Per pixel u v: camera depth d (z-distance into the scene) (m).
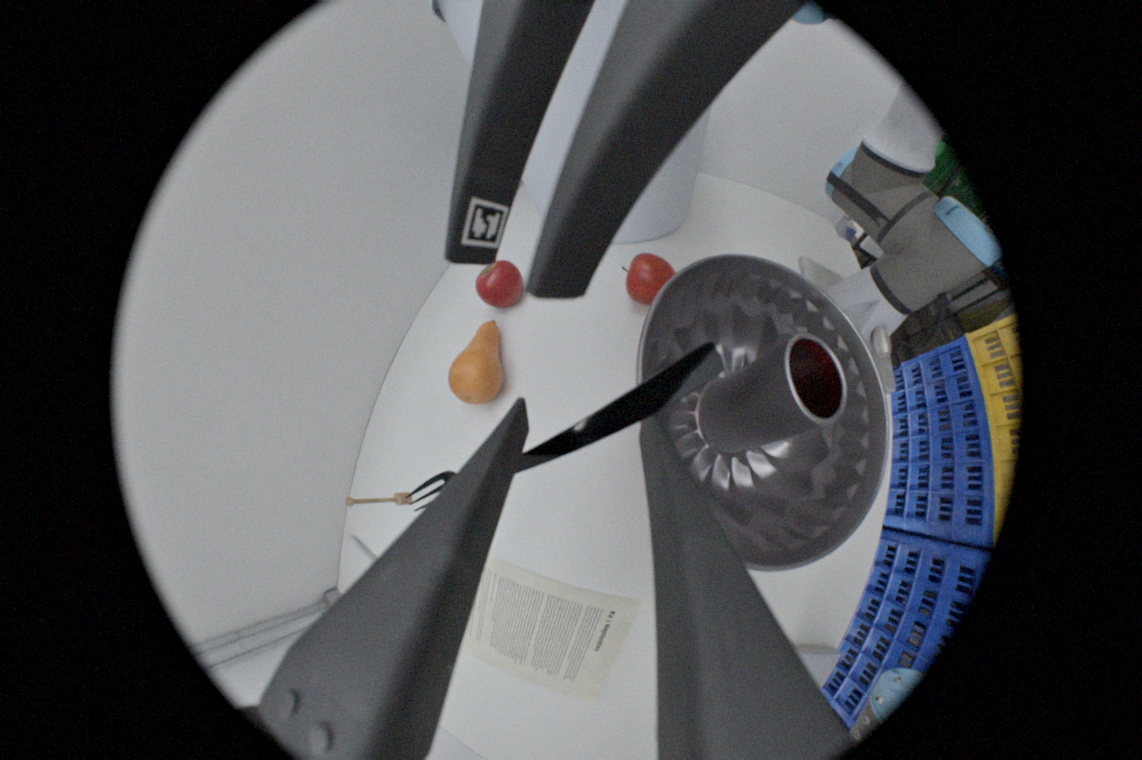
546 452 0.091
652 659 0.140
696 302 0.181
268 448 0.148
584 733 0.102
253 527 0.111
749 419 0.132
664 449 0.066
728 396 0.160
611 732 0.097
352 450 0.304
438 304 0.366
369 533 0.266
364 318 0.273
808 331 0.143
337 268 0.197
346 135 0.103
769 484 0.164
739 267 0.148
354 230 0.193
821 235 0.236
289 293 0.144
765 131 0.181
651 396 0.080
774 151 0.205
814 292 0.118
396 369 0.346
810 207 0.253
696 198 0.323
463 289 0.359
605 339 0.270
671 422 0.216
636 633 0.159
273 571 0.124
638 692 0.122
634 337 0.263
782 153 0.198
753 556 0.089
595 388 0.256
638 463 0.223
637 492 0.214
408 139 0.176
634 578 0.185
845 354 0.110
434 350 0.332
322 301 0.194
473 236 0.056
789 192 0.262
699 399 0.223
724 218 0.294
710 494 0.179
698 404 0.222
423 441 0.288
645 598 0.173
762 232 0.268
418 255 0.322
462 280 0.369
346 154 0.120
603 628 0.168
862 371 0.094
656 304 0.141
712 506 0.155
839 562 0.110
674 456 0.063
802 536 0.089
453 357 0.316
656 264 0.211
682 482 0.054
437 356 0.326
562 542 0.214
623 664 0.144
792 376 0.131
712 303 0.186
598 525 0.212
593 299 0.291
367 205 0.190
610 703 0.121
